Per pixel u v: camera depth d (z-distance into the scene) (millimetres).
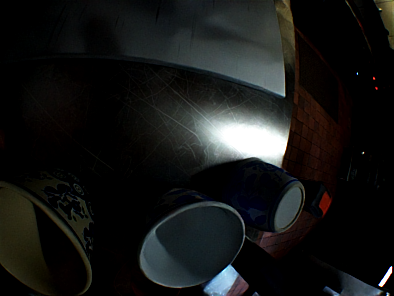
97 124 142
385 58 1200
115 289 156
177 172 173
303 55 1587
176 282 106
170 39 145
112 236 153
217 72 166
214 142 185
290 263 1699
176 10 143
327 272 1215
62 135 130
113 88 143
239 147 198
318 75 1744
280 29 216
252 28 179
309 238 2110
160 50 143
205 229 163
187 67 156
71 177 107
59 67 120
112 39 126
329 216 2380
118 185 153
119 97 147
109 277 153
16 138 108
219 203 107
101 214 148
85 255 60
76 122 134
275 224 132
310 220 1982
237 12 169
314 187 1196
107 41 124
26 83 107
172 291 148
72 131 133
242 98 194
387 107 1911
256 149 208
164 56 145
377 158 1492
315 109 1720
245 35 175
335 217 2620
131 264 163
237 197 168
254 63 182
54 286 57
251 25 178
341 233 2276
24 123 111
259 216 141
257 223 146
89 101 137
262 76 188
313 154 1762
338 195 2441
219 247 137
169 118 165
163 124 164
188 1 146
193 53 155
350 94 2441
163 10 138
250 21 177
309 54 1647
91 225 92
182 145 173
